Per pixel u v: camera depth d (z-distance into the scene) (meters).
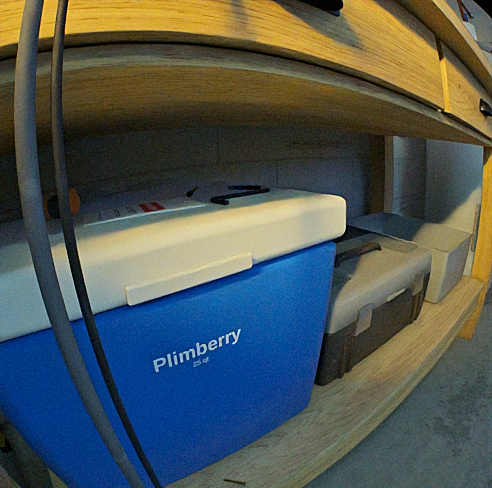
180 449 0.328
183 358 0.289
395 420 0.669
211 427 0.347
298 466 0.367
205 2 0.136
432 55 0.295
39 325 0.198
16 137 0.060
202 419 0.333
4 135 0.255
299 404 0.456
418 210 1.608
